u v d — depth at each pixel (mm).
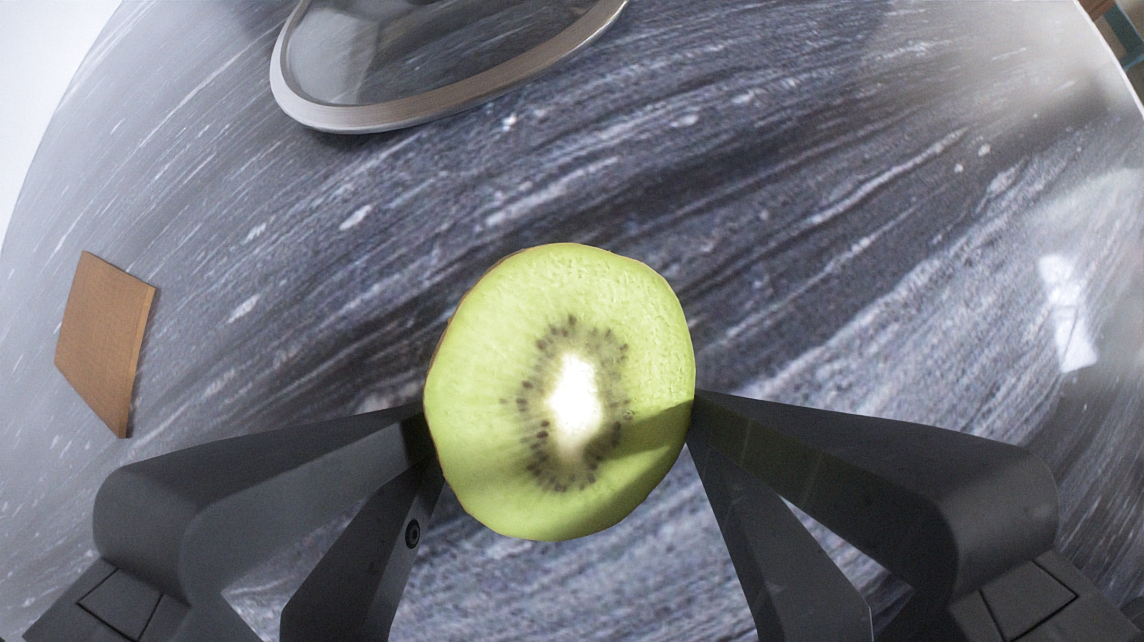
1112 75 123
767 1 134
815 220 113
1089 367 92
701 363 108
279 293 121
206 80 155
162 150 147
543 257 69
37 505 110
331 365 114
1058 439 88
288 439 50
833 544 94
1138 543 67
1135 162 107
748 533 61
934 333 103
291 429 55
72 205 154
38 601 95
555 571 99
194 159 141
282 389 114
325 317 117
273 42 153
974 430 95
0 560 102
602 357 75
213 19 172
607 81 128
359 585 54
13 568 100
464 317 66
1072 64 125
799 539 58
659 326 78
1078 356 93
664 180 119
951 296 105
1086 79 122
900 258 109
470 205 121
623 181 119
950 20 132
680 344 81
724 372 107
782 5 134
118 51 196
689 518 99
